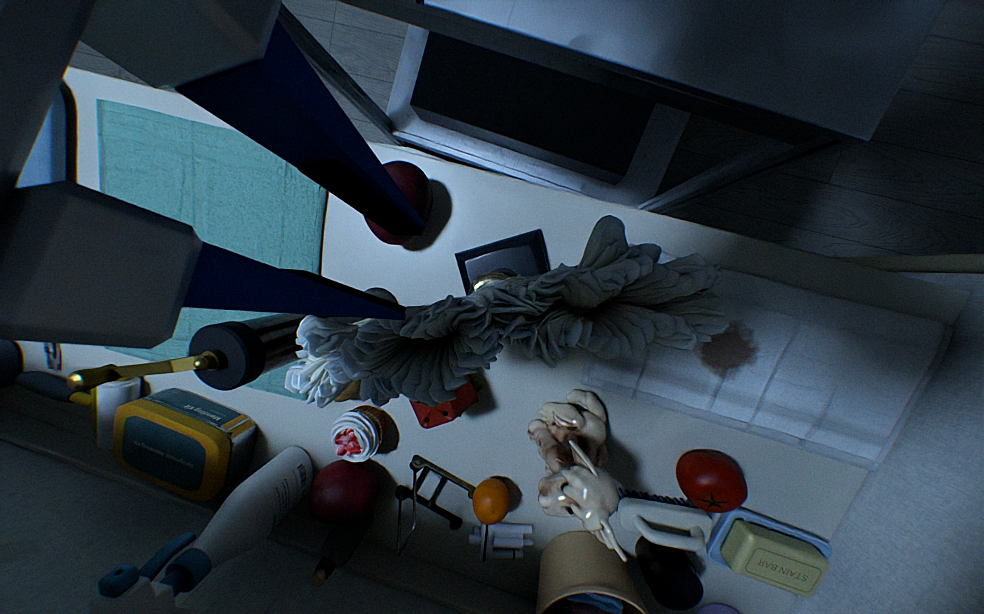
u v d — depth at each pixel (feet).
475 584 1.428
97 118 1.315
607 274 0.370
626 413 1.236
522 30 1.208
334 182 0.216
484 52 2.869
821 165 3.356
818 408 1.108
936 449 1.010
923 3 1.041
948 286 1.092
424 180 1.050
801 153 1.353
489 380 1.290
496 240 1.197
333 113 0.178
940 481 0.982
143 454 1.348
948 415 1.005
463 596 1.365
